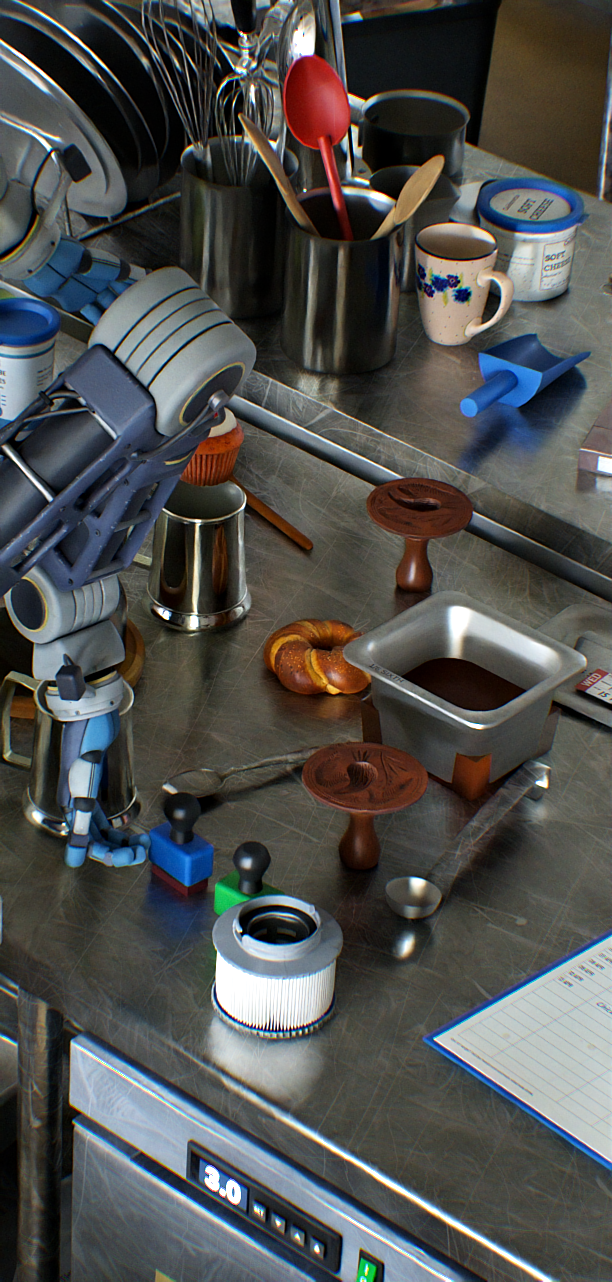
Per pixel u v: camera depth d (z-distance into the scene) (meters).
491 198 4.073
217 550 3.535
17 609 3.067
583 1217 2.882
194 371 2.777
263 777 3.370
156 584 3.572
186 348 2.782
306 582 3.653
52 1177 3.327
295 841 3.289
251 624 3.585
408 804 3.193
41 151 4.108
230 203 3.923
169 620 3.570
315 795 3.198
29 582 3.047
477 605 3.443
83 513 2.844
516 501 3.712
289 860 3.265
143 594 3.604
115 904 3.200
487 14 5.794
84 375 2.804
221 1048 3.041
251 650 3.546
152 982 3.111
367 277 3.845
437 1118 2.977
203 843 3.205
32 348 3.798
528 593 3.653
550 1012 3.090
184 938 3.164
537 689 3.329
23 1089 3.274
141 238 4.154
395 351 3.942
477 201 4.051
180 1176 3.172
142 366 2.794
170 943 3.157
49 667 3.069
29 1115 3.285
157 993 3.099
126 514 2.979
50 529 3.017
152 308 2.796
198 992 3.103
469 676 3.441
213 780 3.354
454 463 3.761
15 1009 4.039
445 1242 2.893
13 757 3.327
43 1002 3.214
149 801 3.331
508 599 3.642
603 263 4.150
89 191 4.111
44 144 4.065
